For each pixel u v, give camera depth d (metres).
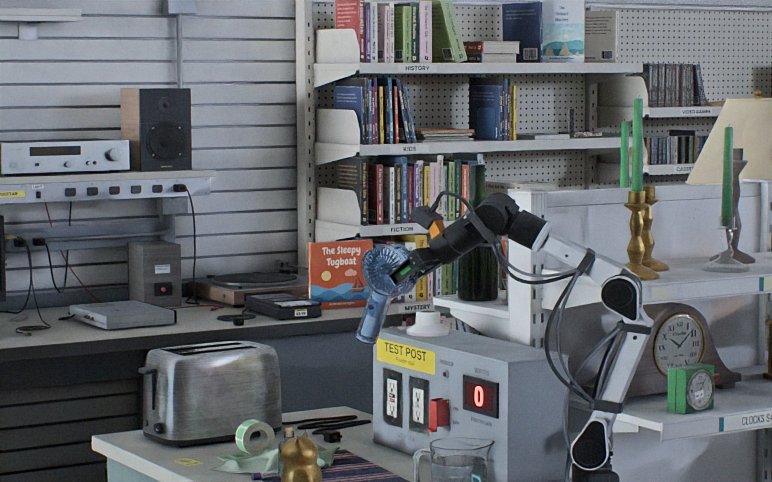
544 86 6.508
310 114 5.972
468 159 6.076
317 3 5.980
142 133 5.450
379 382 3.538
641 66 6.316
